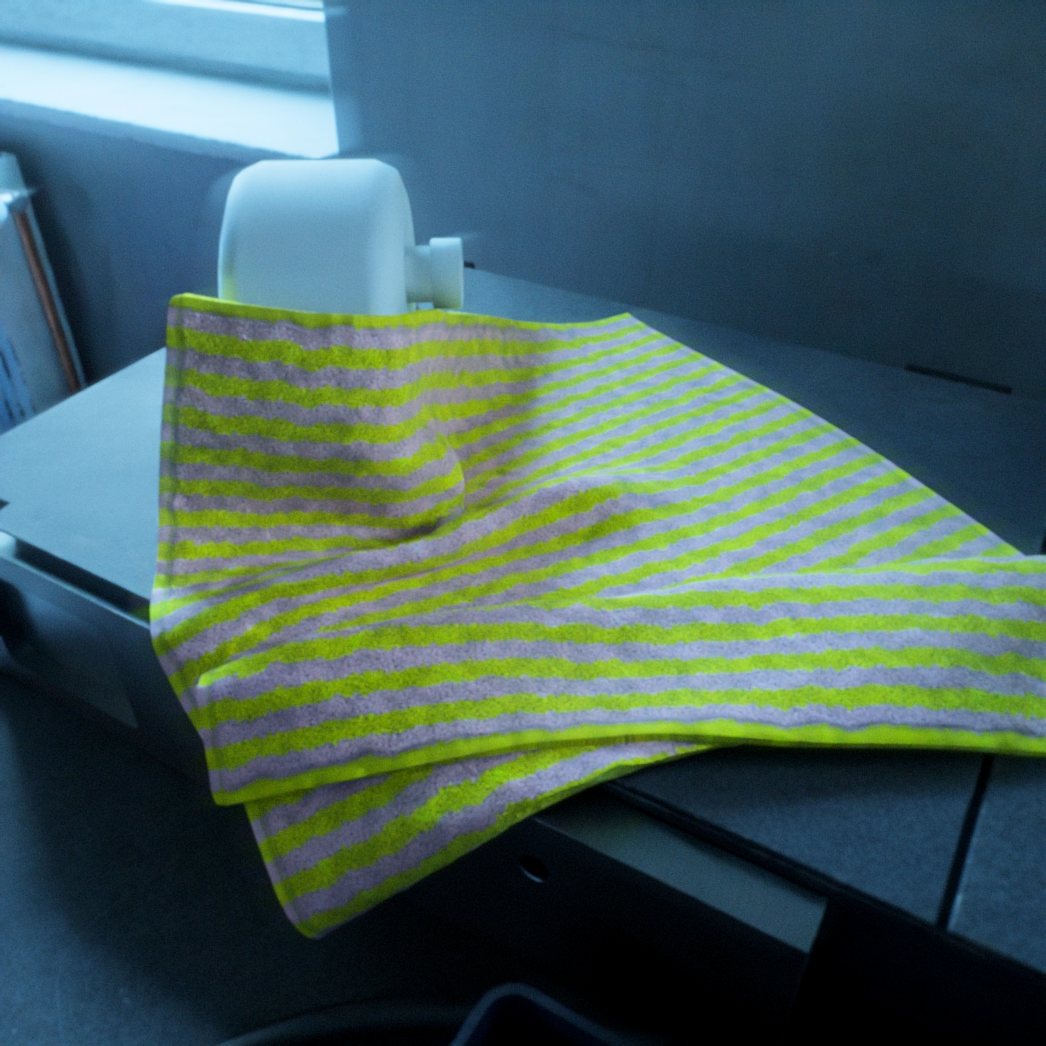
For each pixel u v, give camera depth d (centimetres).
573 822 35.2
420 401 46.2
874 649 37.9
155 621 42.3
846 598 39.9
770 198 84.5
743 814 34.3
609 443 52.4
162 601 42.8
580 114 89.3
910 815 34.2
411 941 42.9
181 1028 40.0
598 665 38.2
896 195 79.1
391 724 37.1
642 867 33.7
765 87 79.9
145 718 48.9
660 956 35.9
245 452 42.9
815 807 34.5
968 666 37.5
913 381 58.2
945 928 31.3
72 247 139.1
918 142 76.3
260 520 45.3
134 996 41.1
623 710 36.4
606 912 36.2
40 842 47.0
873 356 87.2
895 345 85.7
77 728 52.6
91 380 154.9
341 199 41.8
